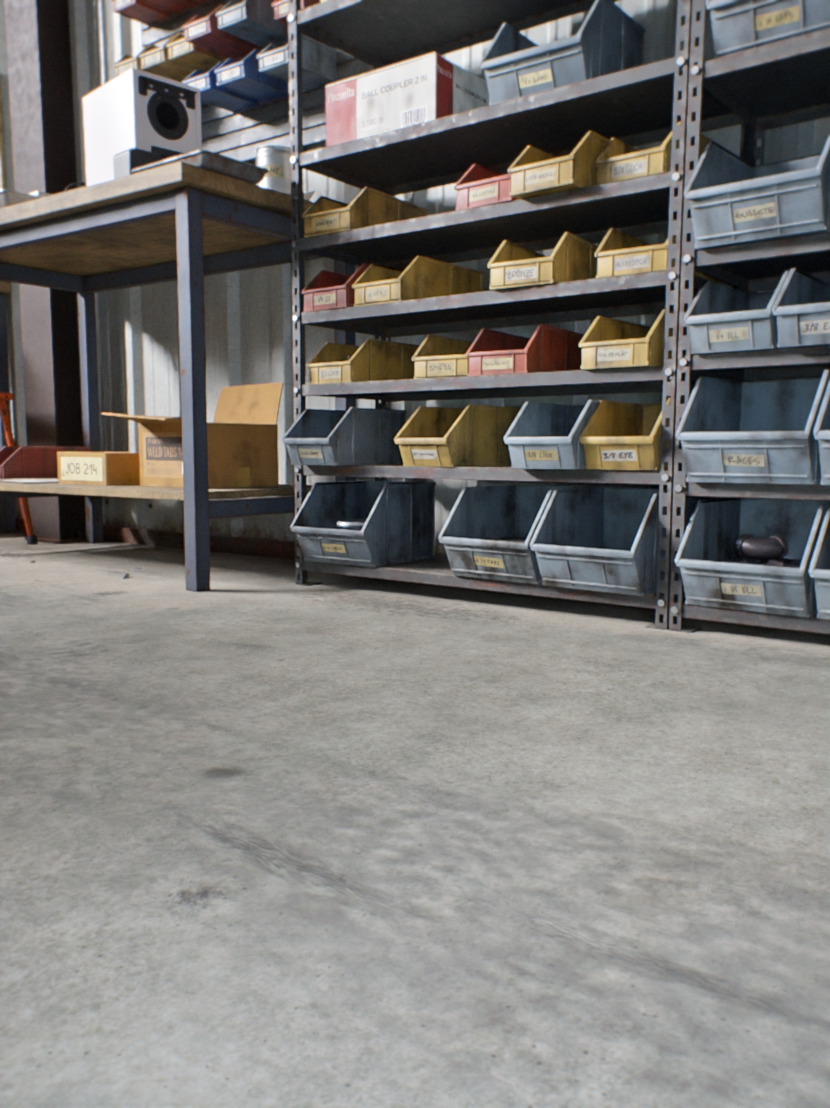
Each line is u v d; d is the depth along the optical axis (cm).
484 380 187.0
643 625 172.4
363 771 93.8
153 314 305.5
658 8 199.7
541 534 178.3
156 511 312.6
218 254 269.7
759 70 160.0
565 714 114.3
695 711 116.0
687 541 163.3
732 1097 47.4
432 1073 48.9
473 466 197.6
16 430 353.5
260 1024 53.0
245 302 280.0
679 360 162.7
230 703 118.7
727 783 91.1
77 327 325.1
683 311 161.8
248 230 241.9
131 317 308.2
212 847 76.0
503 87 182.4
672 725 110.0
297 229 212.9
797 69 159.8
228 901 67.1
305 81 246.5
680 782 91.3
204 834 78.6
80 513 330.6
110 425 323.5
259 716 113.0
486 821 81.4
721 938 62.4
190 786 89.7
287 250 253.7
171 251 268.4
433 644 154.8
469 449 196.4
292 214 213.5
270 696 122.1
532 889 69.0
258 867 72.4
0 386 346.8
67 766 95.4
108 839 77.7
